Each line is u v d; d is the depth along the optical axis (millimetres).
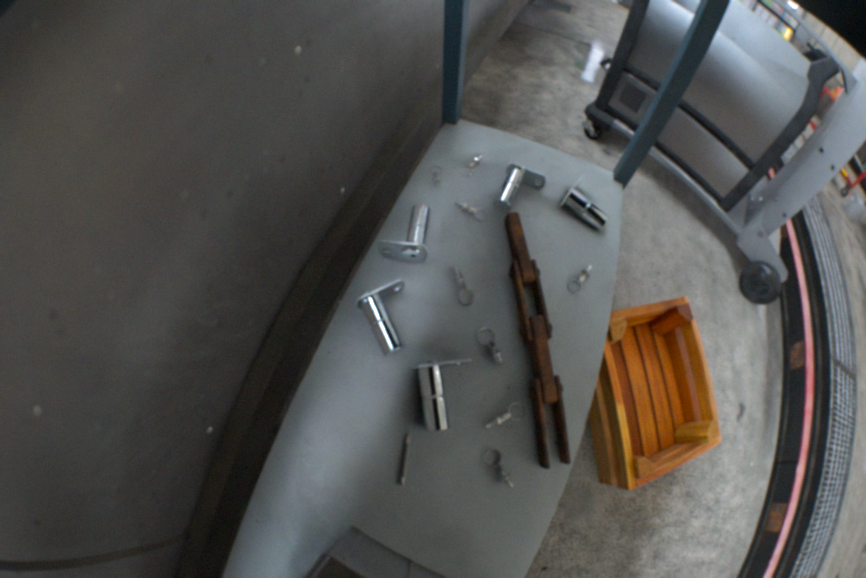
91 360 236
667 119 467
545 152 703
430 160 686
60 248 172
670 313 668
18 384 119
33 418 136
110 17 113
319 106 526
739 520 502
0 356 96
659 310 657
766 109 457
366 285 566
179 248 353
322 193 667
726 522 512
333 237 748
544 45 1434
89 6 80
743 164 643
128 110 200
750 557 402
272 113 424
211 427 515
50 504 125
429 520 410
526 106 1155
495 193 648
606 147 1070
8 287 108
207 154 342
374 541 388
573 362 508
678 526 543
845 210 1149
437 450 456
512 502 419
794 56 270
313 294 694
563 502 614
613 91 874
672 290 828
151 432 353
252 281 542
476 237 604
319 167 616
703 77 576
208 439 510
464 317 542
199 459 486
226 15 248
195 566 414
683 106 703
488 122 1103
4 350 103
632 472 512
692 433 566
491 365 509
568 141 1072
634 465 516
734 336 759
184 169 315
